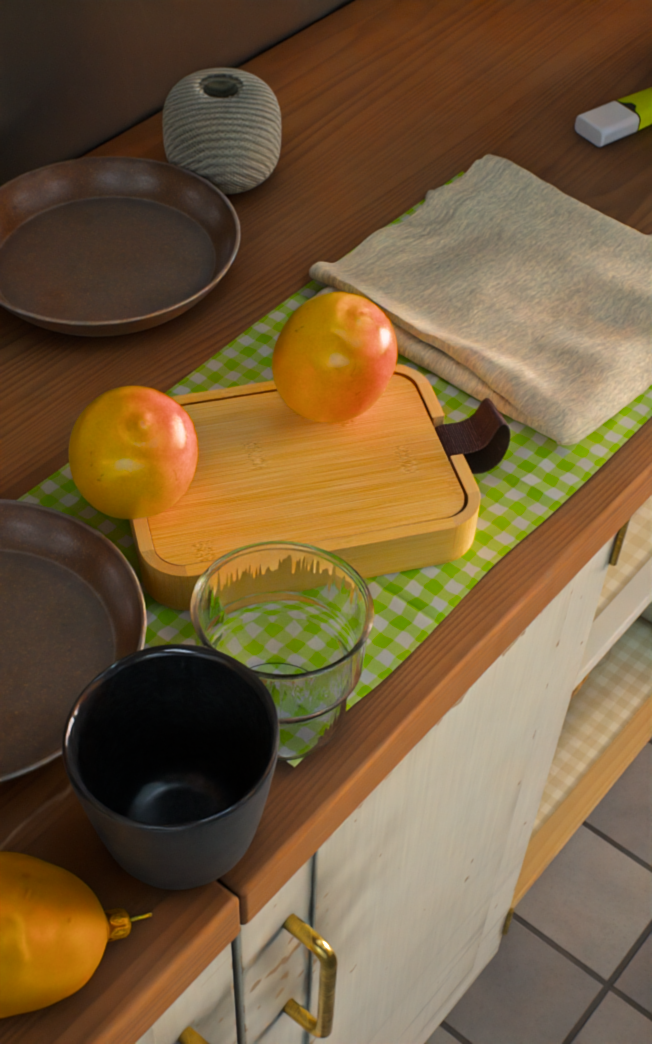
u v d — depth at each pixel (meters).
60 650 0.665
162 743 0.608
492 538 0.728
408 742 0.666
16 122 0.905
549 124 1.004
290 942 0.777
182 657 0.572
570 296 0.854
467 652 0.679
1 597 0.687
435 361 0.810
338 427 0.742
